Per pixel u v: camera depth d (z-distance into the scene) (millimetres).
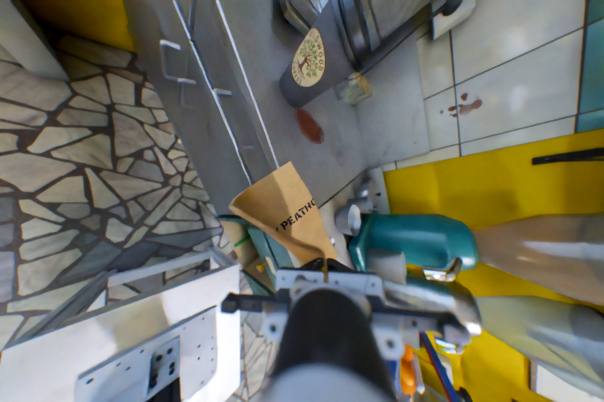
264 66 231
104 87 599
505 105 381
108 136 591
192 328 394
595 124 317
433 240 378
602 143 321
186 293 400
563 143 350
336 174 392
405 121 520
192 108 433
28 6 463
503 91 376
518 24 332
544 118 353
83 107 554
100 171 567
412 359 703
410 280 515
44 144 486
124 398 287
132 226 612
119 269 573
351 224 428
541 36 320
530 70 342
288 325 64
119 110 623
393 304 529
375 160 637
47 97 500
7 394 224
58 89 518
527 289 484
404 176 597
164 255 676
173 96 512
